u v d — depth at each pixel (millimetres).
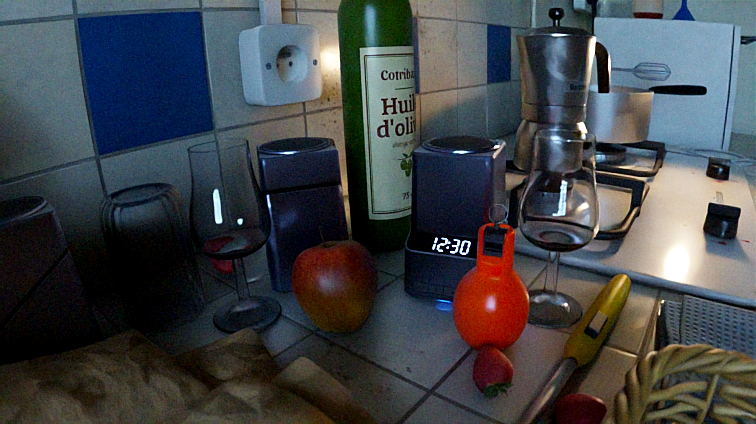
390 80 367
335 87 537
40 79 286
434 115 721
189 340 296
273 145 347
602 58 484
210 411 175
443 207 318
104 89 329
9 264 210
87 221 337
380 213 406
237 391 185
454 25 721
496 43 852
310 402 190
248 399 178
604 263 358
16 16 260
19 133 281
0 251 206
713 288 302
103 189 345
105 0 311
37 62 281
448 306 329
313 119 519
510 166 538
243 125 447
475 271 266
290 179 326
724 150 774
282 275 344
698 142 843
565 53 424
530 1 956
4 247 207
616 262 358
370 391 246
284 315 326
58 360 215
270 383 188
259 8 428
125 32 331
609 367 248
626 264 353
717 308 269
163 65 365
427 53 674
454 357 272
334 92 537
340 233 349
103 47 320
